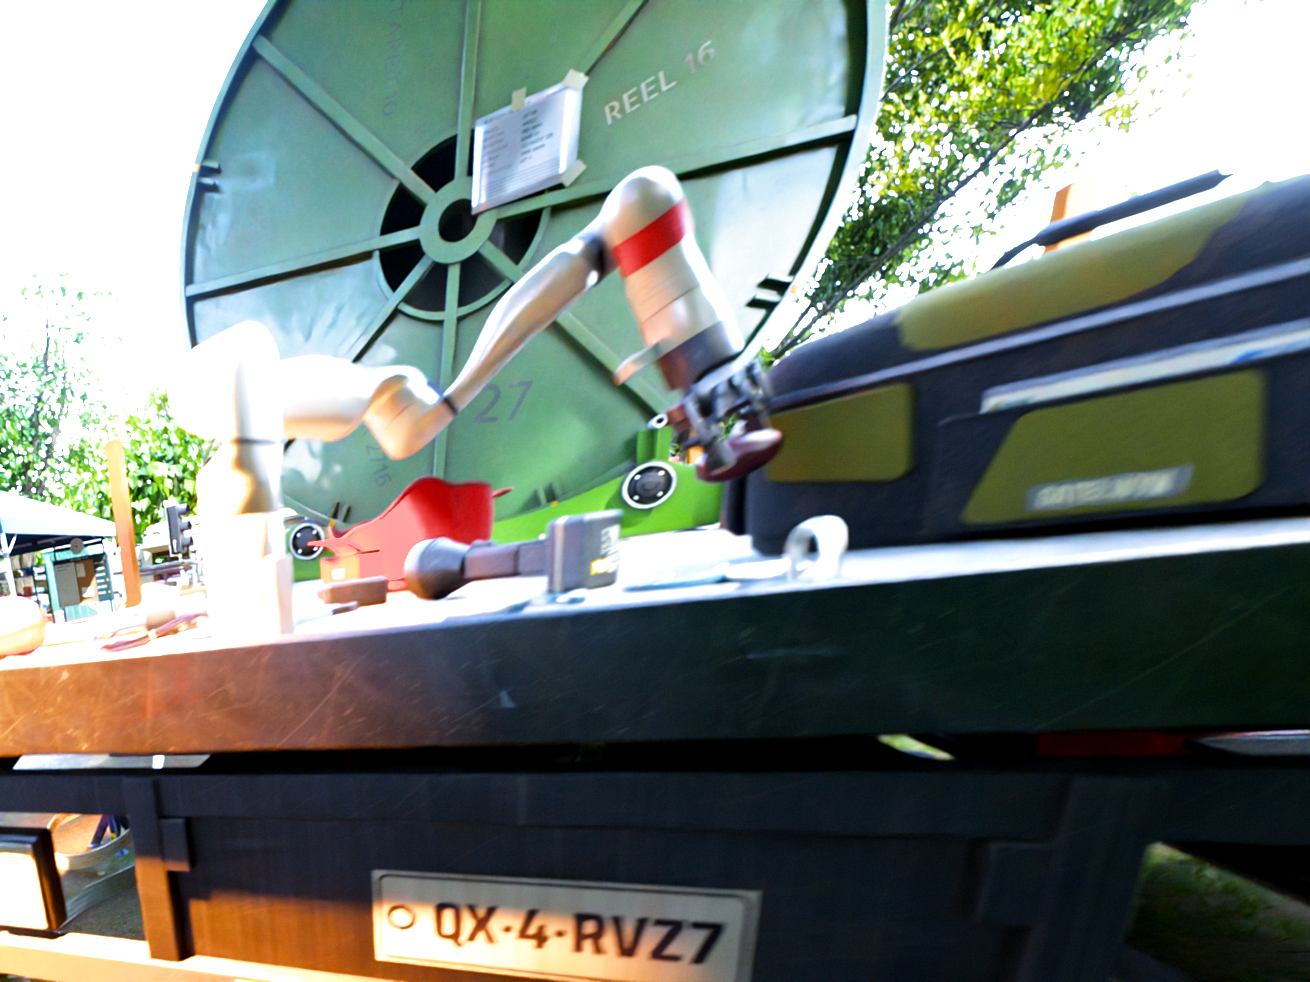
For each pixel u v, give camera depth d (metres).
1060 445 0.622
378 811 0.755
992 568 0.447
